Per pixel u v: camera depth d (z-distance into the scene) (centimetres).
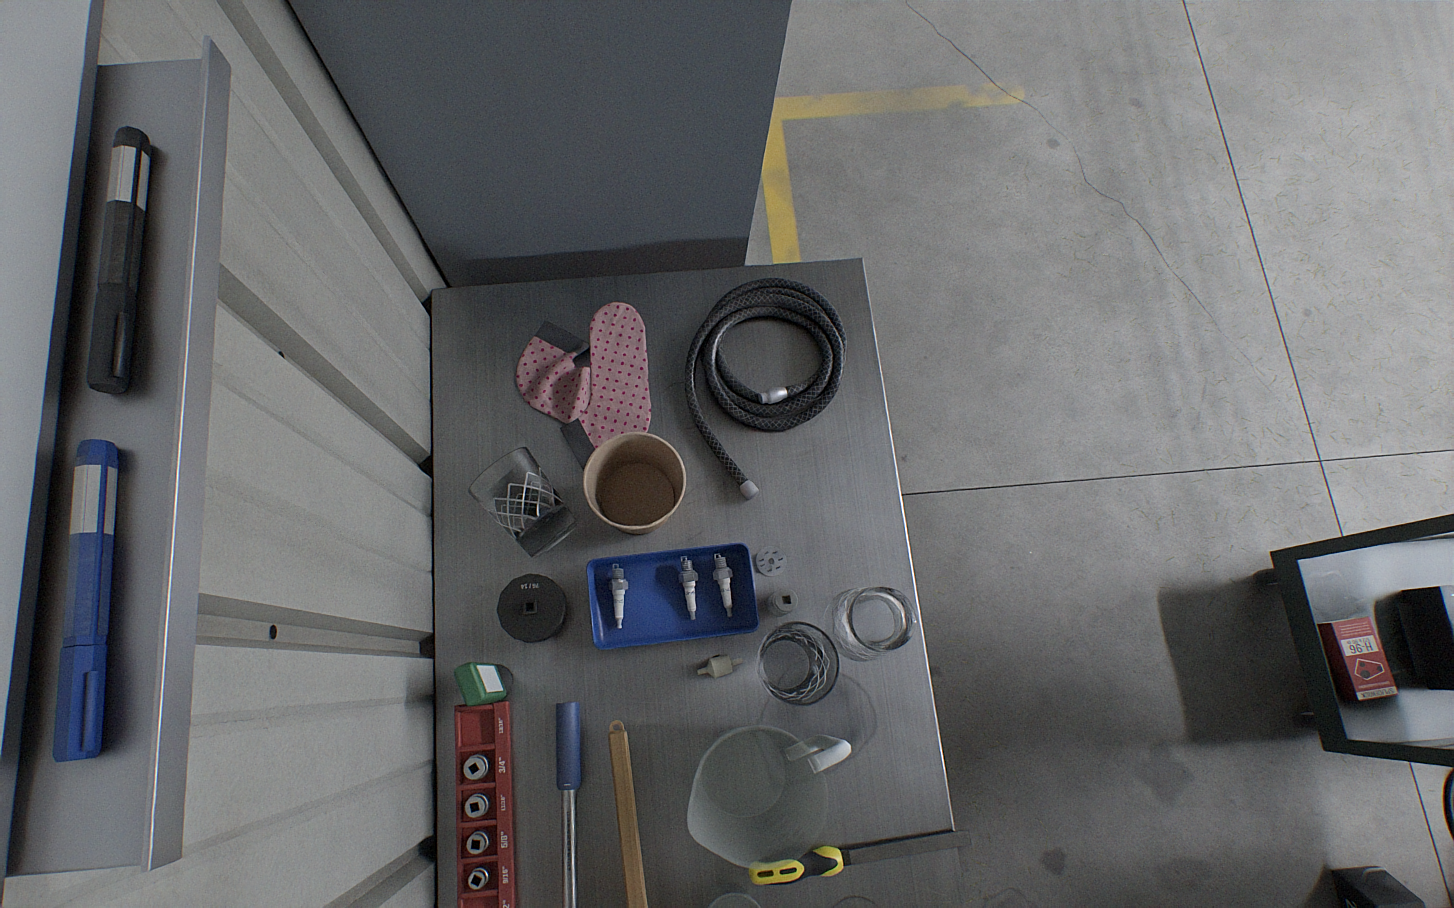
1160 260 204.4
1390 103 216.5
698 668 95.1
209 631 52.7
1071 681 178.2
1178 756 174.3
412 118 82.1
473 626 96.2
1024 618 181.6
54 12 38.2
